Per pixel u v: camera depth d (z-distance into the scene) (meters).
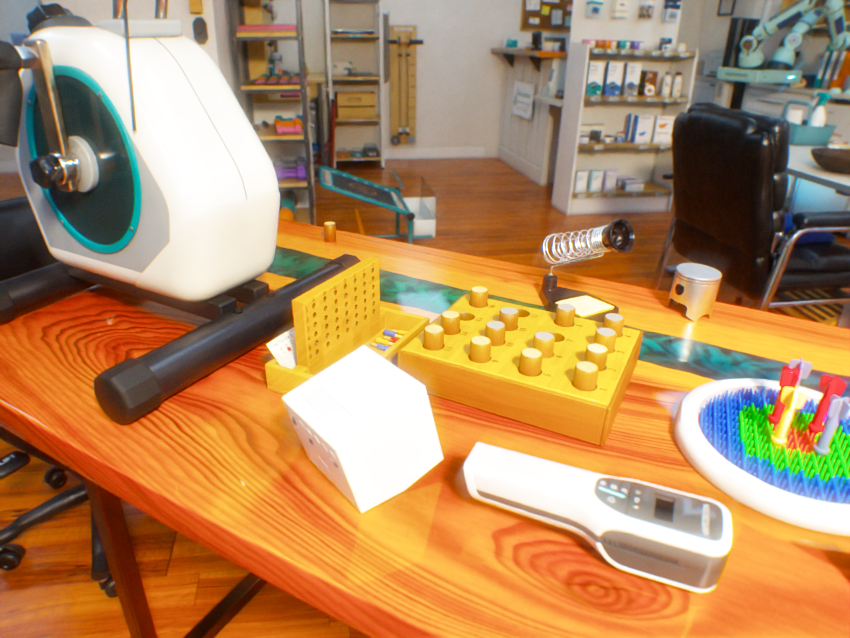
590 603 0.454
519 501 0.501
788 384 0.611
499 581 0.473
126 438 0.634
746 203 1.850
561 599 0.458
